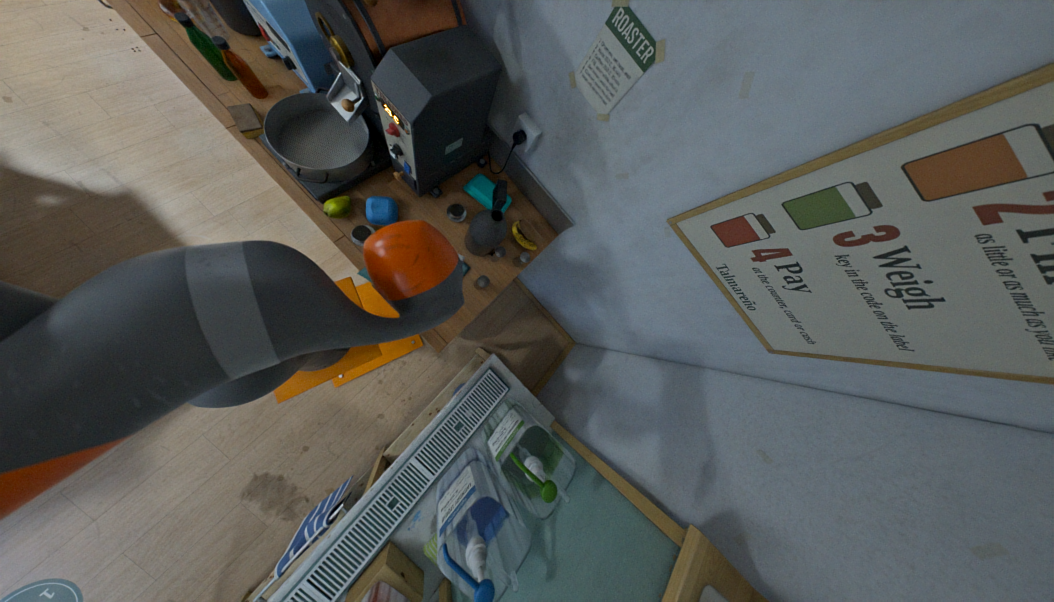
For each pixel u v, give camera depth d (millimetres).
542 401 1518
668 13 392
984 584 345
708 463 697
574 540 761
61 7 1217
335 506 1035
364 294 1439
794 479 558
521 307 1782
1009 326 349
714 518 600
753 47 355
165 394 167
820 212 416
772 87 368
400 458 976
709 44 384
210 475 1078
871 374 535
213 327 176
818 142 372
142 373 154
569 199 851
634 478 804
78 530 920
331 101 713
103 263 1094
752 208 484
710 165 494
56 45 1182
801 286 513
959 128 280
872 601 392
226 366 189
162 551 983
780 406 681
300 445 1209
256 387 435
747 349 736
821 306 510
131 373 151
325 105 725
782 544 499
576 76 559
